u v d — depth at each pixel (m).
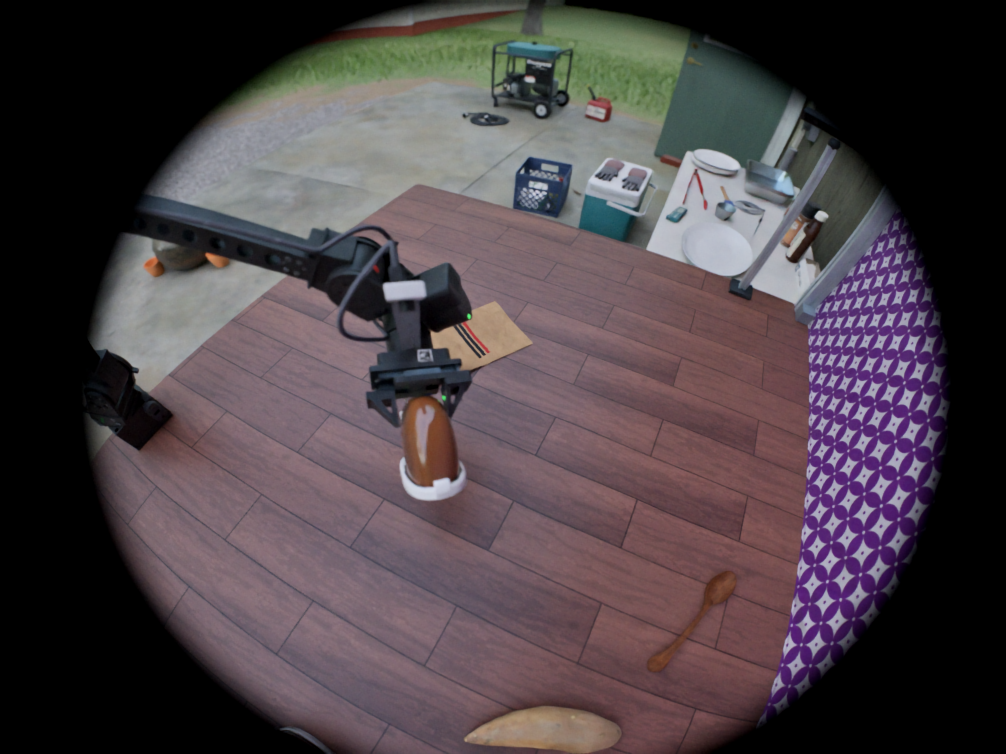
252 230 0.342
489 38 6.878
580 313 0.858
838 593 0.443
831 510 0.546
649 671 0.470
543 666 0.470
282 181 2.757
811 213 1.161
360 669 0.451
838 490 0.551
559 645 0.486
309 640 0.464
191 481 0.573
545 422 0.687
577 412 0.704
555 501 0.604
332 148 3.141
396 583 0.518
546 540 0.568
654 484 0.631
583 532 0.579
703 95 2.787
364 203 2.582
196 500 0.557
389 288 0.333
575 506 0.601
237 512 0.554
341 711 0.417
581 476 0.631
